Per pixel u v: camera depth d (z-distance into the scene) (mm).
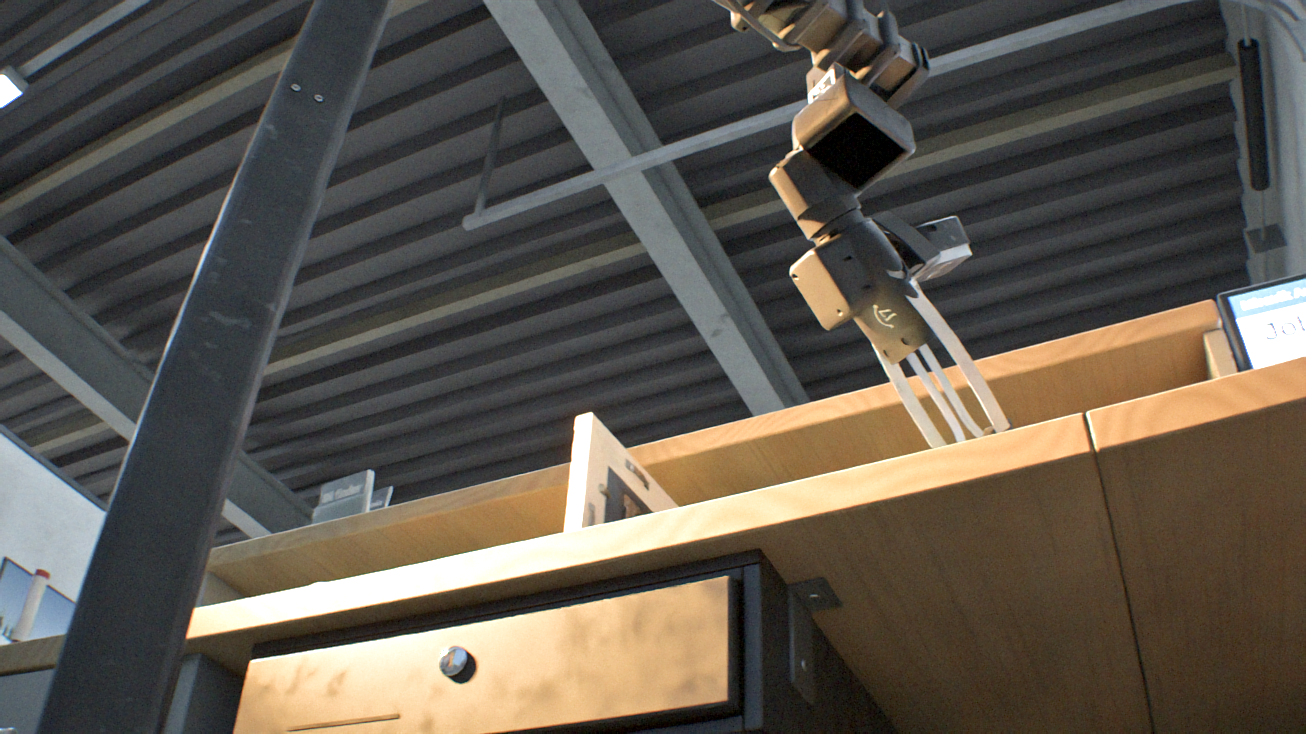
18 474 3477
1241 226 6117
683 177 6159
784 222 6408
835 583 729
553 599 742
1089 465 619
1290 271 5232
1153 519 661
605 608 702
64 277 6937
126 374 7226
